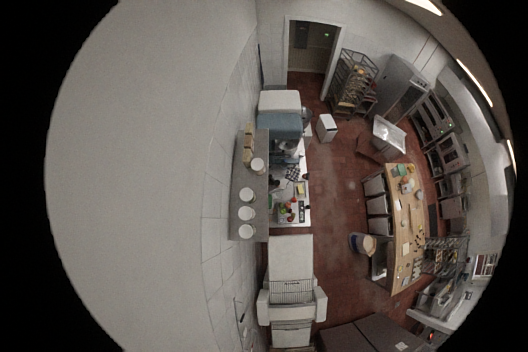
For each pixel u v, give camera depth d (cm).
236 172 92.7
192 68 36.1
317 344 125.5
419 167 271.9
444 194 217.1
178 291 24.9
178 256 31.0
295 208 168.1
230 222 81.8
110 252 9.1
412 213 143.8
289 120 131.6
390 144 194.5
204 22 30.3
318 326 158.2
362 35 140.8
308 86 353.4
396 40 119.3
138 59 12.6
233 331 46.9
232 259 78.4
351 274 198.6
